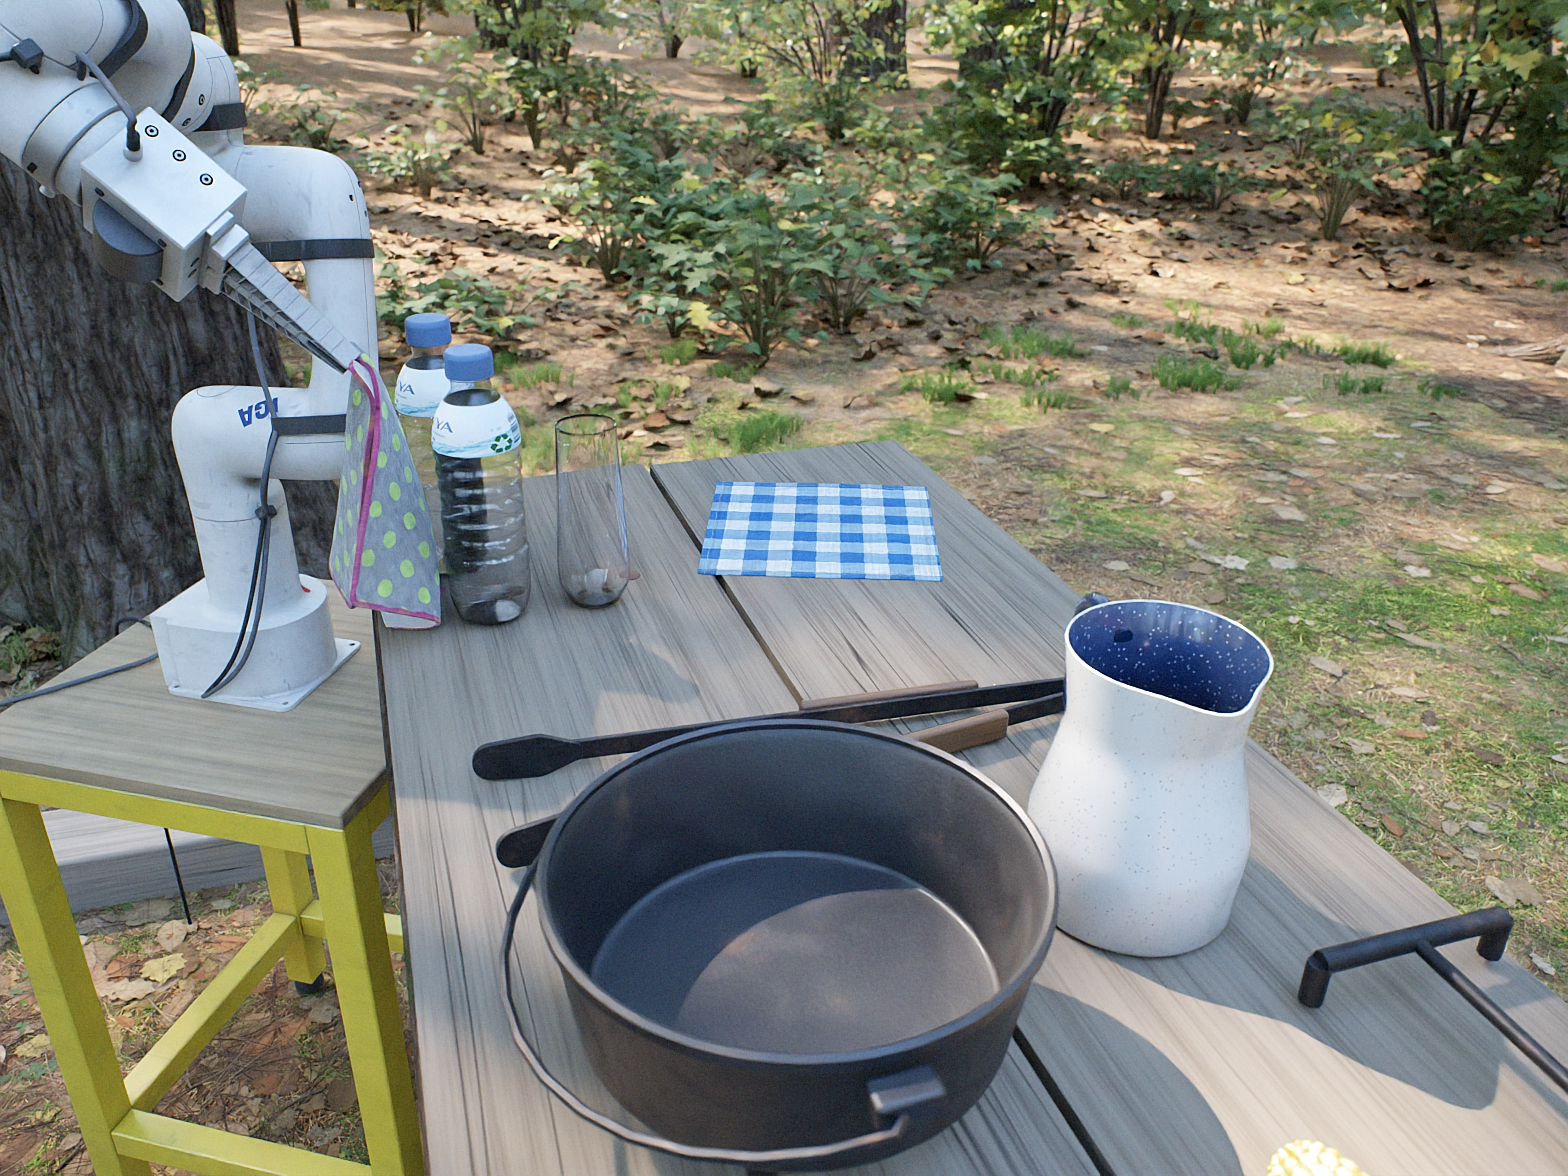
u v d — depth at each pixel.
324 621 1.184
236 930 1.762
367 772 1.064
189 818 1.058
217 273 0.857
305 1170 1.258
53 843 1.788
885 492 1.200
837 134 9.108
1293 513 3.155
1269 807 0.763
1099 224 6.494
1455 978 0.591
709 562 1.056
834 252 4.557
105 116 0.805
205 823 1.056
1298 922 0.672
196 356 2.314
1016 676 0.899
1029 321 4.796
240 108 1.029
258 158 1.016
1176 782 0.606
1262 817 0.754
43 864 1.162
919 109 10.100
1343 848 0.729
